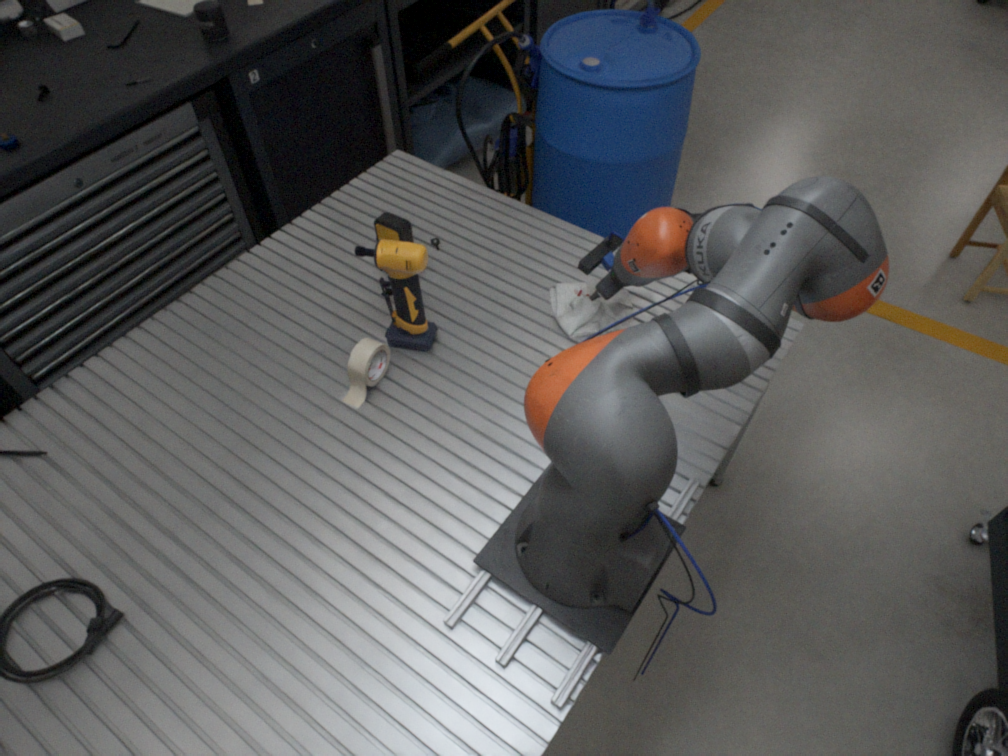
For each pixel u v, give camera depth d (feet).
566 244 5.815
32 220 5.249
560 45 6.832
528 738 3.392
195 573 3.933
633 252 4.223
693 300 3.004
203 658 3.669
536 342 5.092
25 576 3.918
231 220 6.974
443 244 5.809
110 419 4.628
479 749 3.360
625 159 6.981
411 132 8.841
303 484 4.356
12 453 4.419
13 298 5.387
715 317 2.887
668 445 2.808
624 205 7.439
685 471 4.381
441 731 3.414
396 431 4.573
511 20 10.016
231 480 4.332
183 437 4.536
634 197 7.385
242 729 3.416
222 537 4.077
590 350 2.984
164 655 3.642
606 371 2.880
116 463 4.451
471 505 4.231
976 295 8.657
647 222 4.061
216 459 4.427
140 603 3.860
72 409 4.680
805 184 2.944
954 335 8.392
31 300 5.543
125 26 6.368
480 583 3.831
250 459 4.428
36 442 4.506
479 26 7.232
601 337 3.061
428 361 4.969
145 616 3.773
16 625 3.778
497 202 6.187
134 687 3.537
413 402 4.729
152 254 6.312
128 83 5.644
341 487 4.343
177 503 4.221
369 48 7.528
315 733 3.403
